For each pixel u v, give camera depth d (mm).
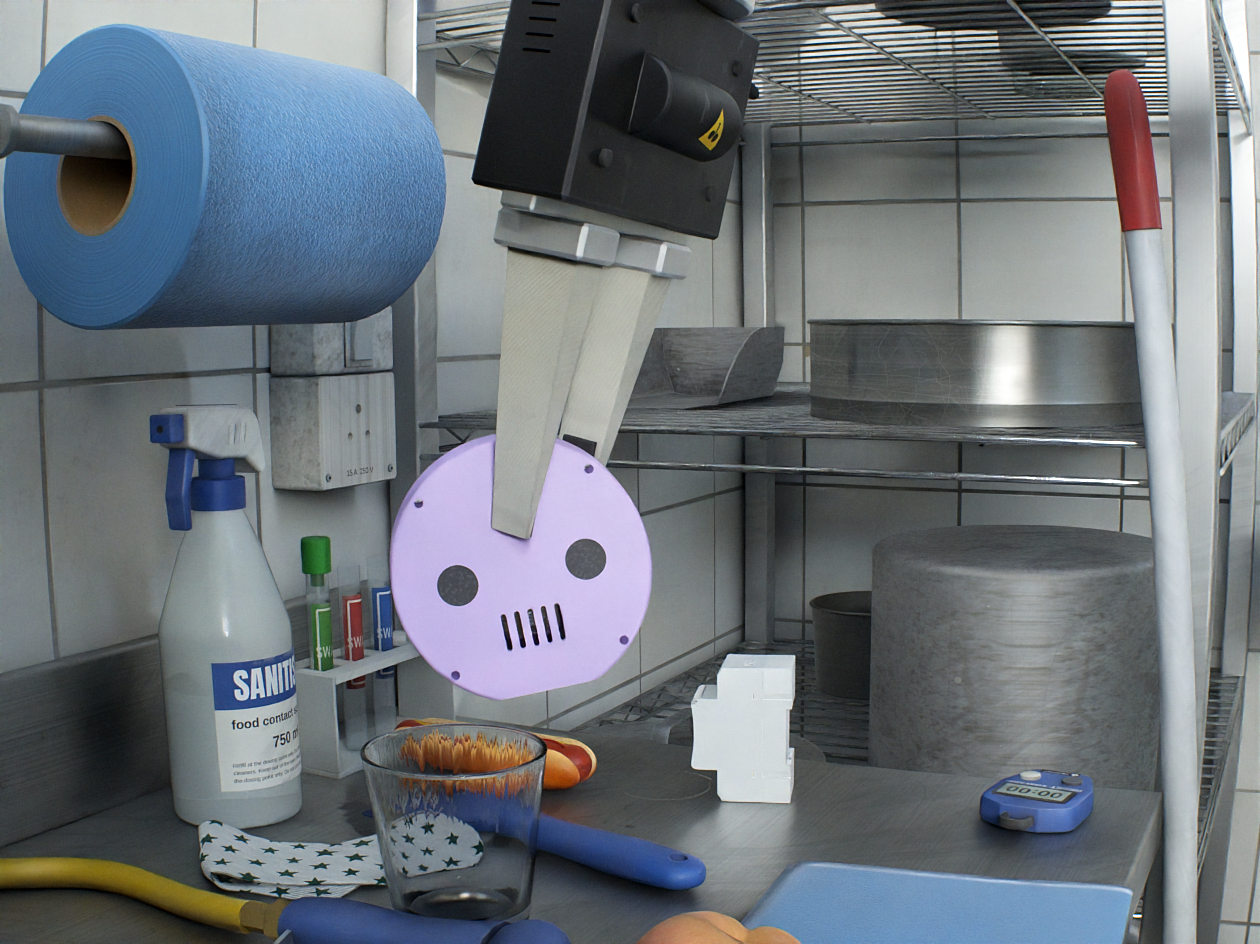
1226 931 1631
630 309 510
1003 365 996
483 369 1267
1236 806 1617
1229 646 1552
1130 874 733
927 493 1759
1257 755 1602
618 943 674
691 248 1647
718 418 1114
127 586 892
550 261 461
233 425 836
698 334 1416
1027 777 854
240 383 985
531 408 475
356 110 744
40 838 791
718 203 531
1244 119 1378
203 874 751
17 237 694
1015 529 1235
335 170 717
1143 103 819
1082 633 1034
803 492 1831
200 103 632
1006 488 1714
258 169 664
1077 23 1101
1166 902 849
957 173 1703
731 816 859
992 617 1045
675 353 1427
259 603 827
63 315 682
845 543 1812
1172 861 844
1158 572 839
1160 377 826
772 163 1805
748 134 1751
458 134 1214
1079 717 1041
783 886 719
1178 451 830
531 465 480
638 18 437
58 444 834
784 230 1807
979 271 1703
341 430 1019
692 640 1688
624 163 458
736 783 885
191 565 820
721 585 1759
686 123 465
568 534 496
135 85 648
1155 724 1081
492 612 493
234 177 650
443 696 1055
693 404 1267
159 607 919
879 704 1141
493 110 440
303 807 872
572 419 522
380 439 1061
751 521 1800
